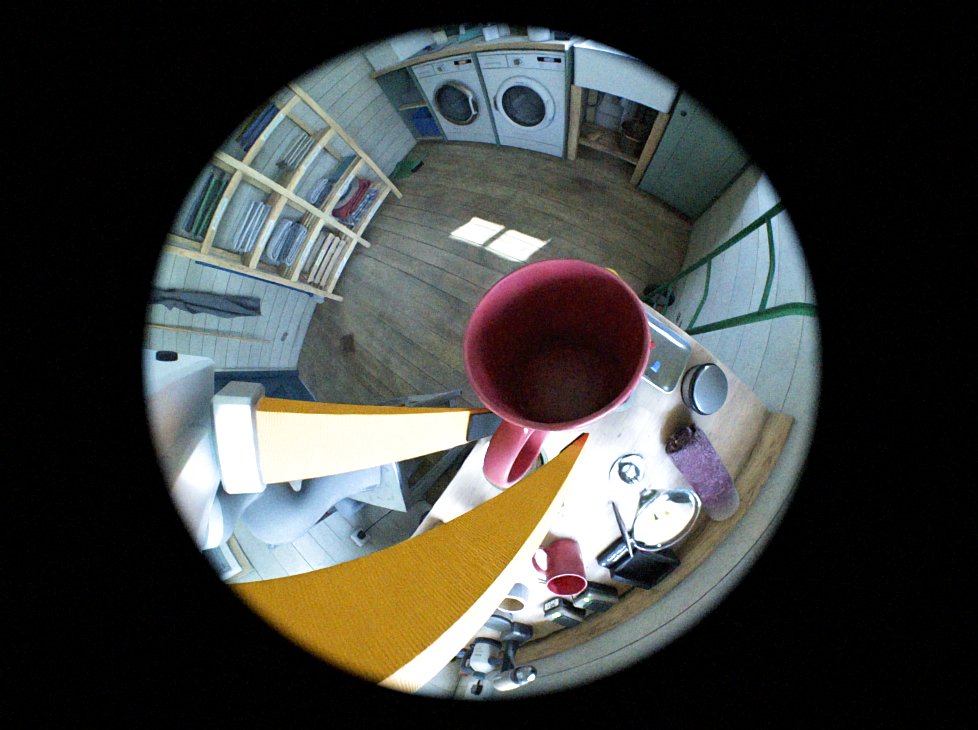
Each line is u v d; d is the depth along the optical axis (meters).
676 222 0.963
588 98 0.758
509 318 0.124
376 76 0.668
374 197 1.368
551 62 0.437
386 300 1.531
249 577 0.299
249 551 0.394
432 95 0.899
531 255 1.247
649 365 0.311
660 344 0.305
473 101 0.876
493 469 0.085
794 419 0.146
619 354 0.107
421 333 1.440
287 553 0.525
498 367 0.130
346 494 0.511
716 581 0.131
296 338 1.752
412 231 1.488
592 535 0.328
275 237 0.955
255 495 0.266
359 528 0.894
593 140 0.942
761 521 0.127
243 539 0.416
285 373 1.694
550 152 1.159
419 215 1.478
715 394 0.238
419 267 1.458
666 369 0.302
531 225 1.245
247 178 0.603
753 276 0.361
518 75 0.593
